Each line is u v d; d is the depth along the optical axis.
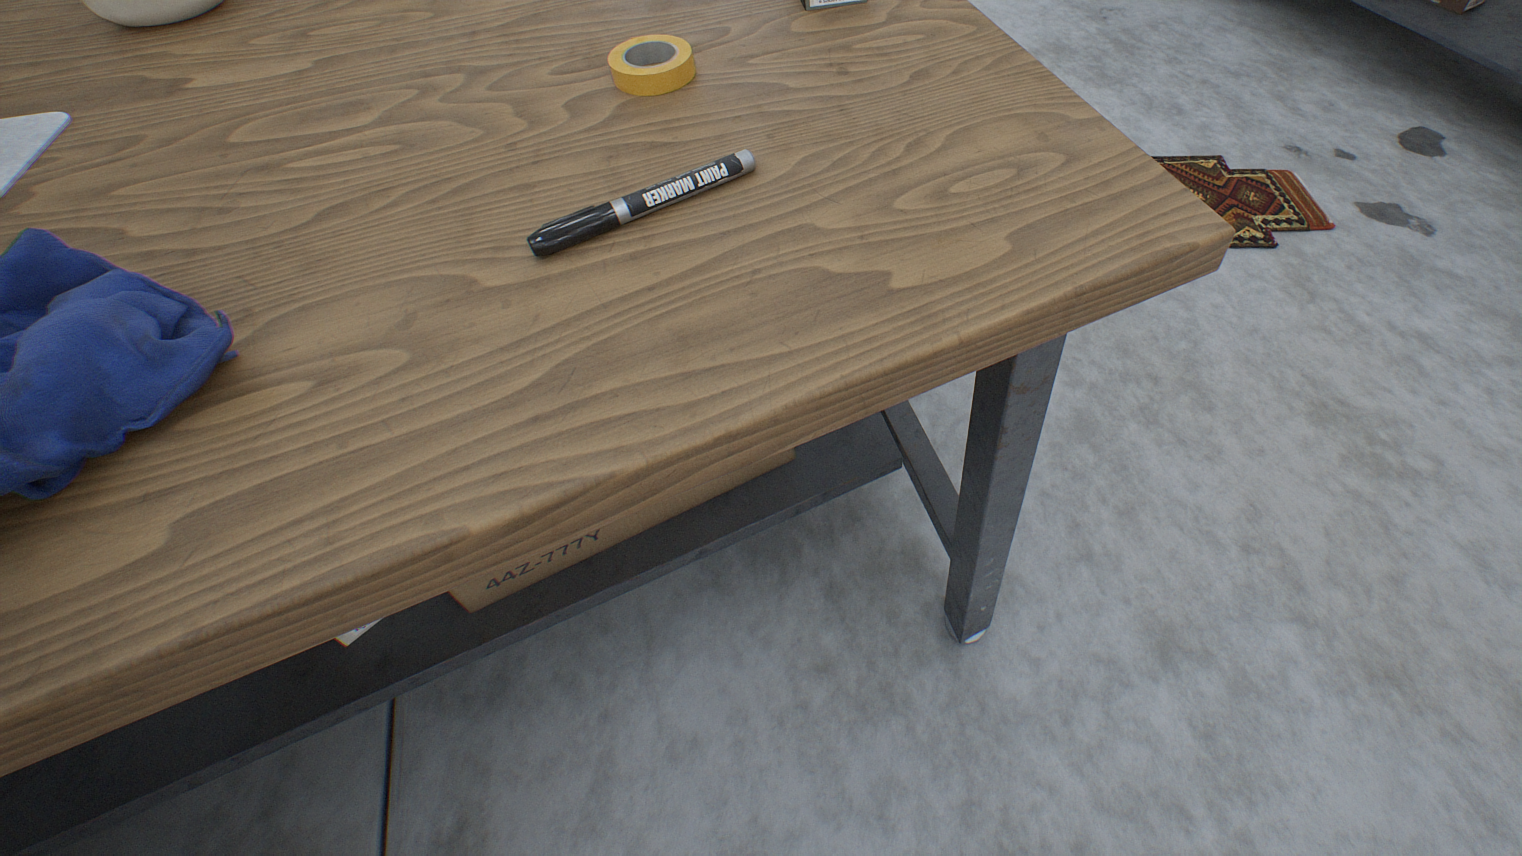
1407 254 1.596
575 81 0.548
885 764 0.873
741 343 0.365
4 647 0.253
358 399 0.333
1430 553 1.091
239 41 0.577
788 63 0.579
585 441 0.321
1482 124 2.014
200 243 0.405
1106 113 1.992
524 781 0.849
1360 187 1.776
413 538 0.286
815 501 0.935
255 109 0.506
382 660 0.771
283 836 0.805
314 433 0.319
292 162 0.463
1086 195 0.464
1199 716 0.921
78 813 0.670
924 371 0.375
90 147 0.468
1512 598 1.045
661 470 0.323
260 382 0.338
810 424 0.356
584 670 0.937
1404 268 1.562
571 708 0.905
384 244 0.410
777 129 0.509
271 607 0.266
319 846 0.800
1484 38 1.949
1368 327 1.430
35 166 0.451
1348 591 1.045
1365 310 1.465
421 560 0.286
